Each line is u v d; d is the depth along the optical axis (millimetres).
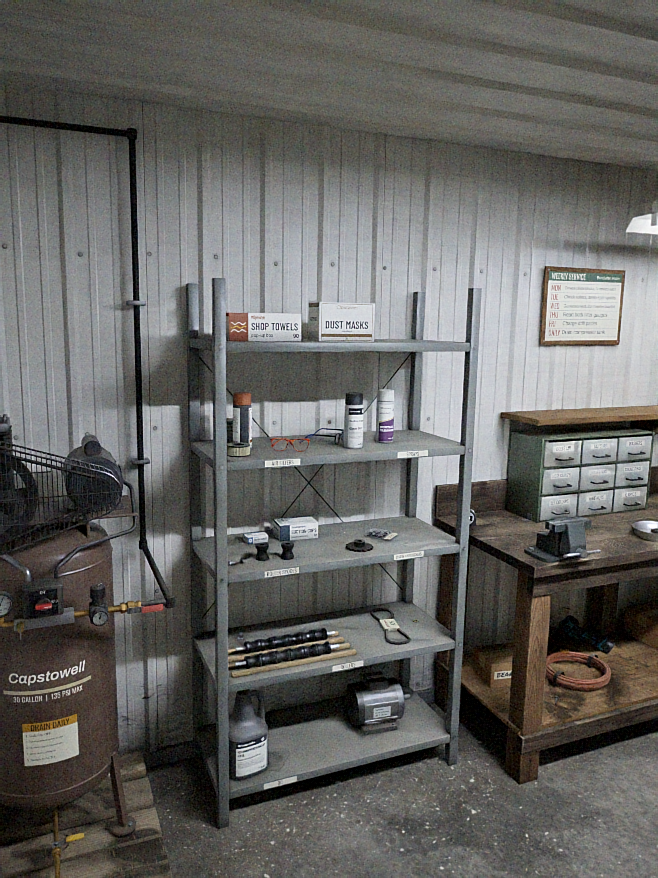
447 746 2666
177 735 2678
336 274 2632
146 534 2487
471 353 2405
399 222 2700
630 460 3033
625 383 3279
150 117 2291
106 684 2075
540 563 2396
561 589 2473
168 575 2559
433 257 2782
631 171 3101
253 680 2281
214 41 1721
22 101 2141
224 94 2174
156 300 2391
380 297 2704
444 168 2738
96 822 2207
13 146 2148
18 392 2267
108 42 1786
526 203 2890
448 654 2980
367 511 2836
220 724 2255
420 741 2604
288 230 2530
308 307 2610
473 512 2810
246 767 2362
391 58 1863
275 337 2226
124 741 2599
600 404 3243
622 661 3068
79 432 2344
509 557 2484
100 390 2363
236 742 2337
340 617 2772
